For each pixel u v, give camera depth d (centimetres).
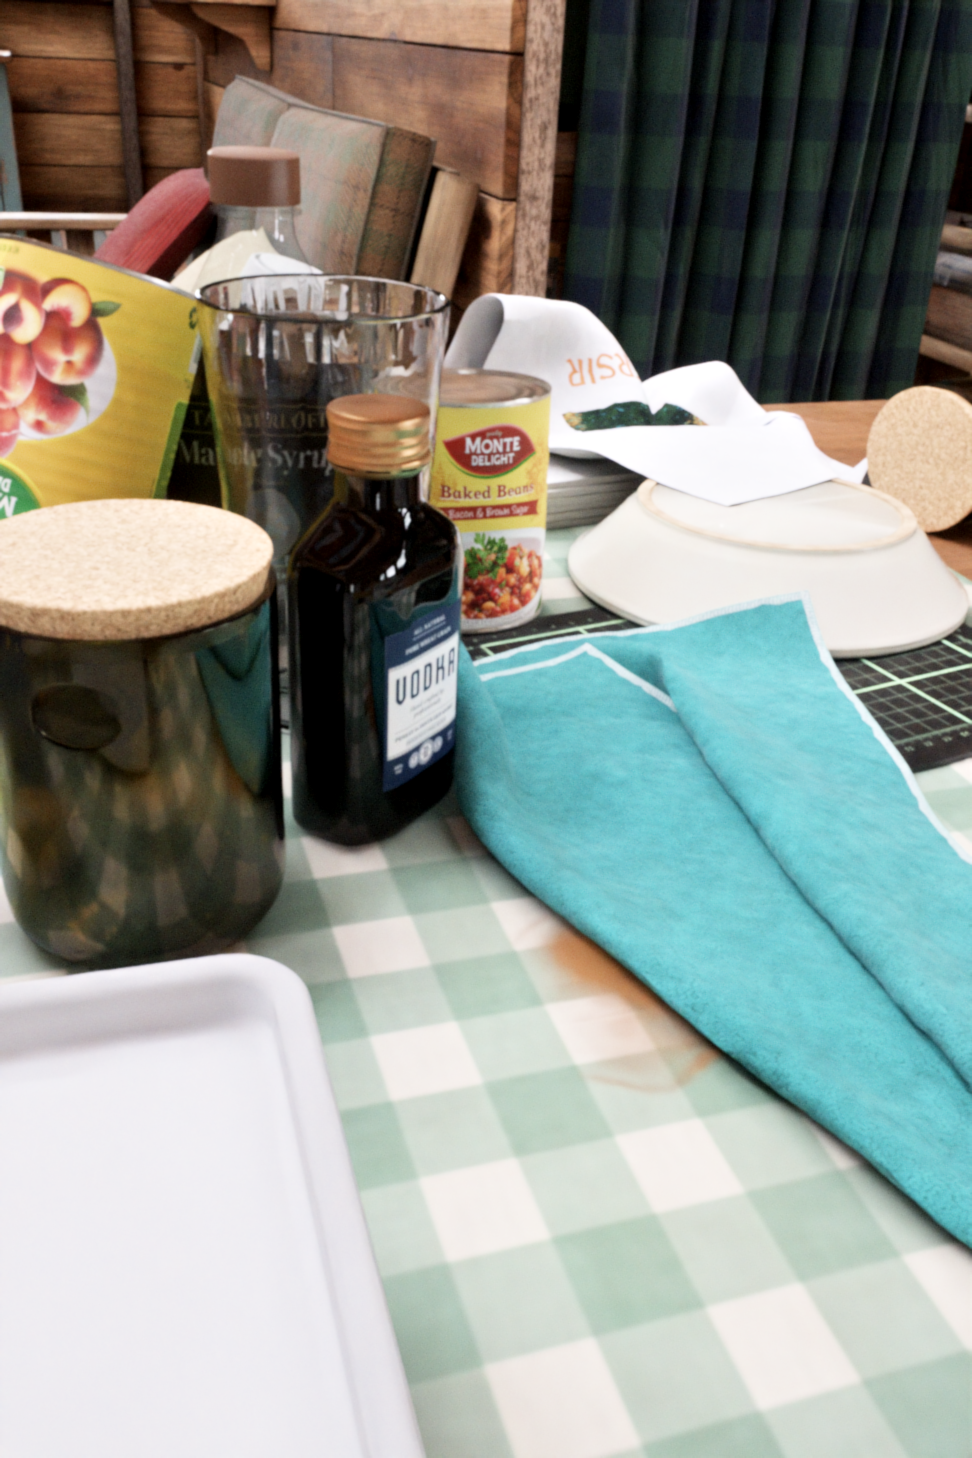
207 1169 19.7
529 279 167.9
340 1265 17.1
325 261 173.7
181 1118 20.6
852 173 173.1
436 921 39.3
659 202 166.7
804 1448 25.1
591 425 79.1
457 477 54.1
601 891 39.5
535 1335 27.0
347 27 227.5
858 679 55.1
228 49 356.1
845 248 181.4
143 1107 20.8
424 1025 35.2
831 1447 25.2
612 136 161.1
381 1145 31.3
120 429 44.8
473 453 53.7
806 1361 26.8
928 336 346.2
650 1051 34.7
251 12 291.5
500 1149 31.4
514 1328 27.1
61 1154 19.9
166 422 46.4
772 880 41.4
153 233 244.8
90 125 420.3
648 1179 30.8
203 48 375.9
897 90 173.1
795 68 164.4
